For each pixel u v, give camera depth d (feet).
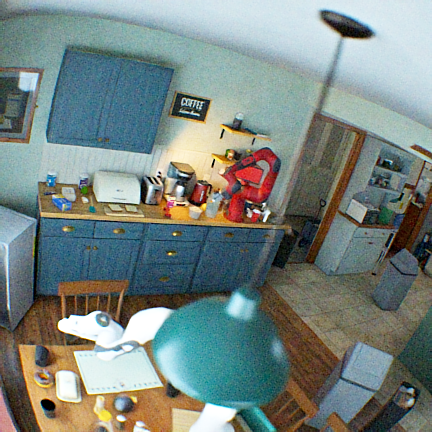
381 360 7.730
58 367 5.377
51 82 9.086
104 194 10.321
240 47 8.344
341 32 2.061
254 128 12.852
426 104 4.287
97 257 10.257
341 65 4.795
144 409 5.226
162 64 10.328
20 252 8.182
